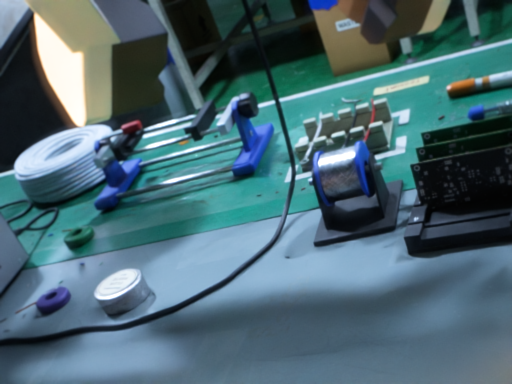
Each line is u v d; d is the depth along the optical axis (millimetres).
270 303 794
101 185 1222
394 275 758
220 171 1072
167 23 3658
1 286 1019
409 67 1171
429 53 3573
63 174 1192
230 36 4303
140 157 1262
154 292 894
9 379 853
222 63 4581
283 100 1244
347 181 816
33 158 1256
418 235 759
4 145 1822
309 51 4198
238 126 1062
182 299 860
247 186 1032
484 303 679
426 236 763
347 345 698
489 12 3738
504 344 630
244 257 887
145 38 121
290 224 911
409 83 1121
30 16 978
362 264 793
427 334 672
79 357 839
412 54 3636
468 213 770
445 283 720
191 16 4652
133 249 1003
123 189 1148
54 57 128
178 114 3953
